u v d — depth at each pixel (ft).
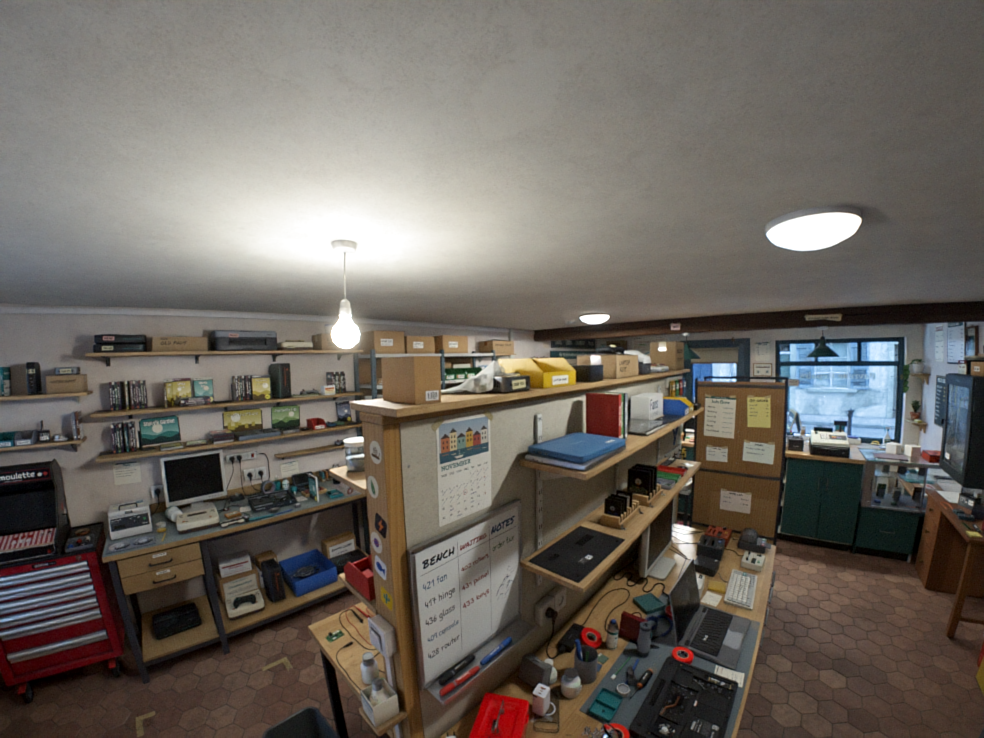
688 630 4.086
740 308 10.123
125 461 6.719
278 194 2.741
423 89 1.698
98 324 6.327
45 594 4.590
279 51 1.336
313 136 2.024
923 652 4.832
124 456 6.108
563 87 1.697
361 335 10.773
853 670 5.047
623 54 1.443
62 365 5.842
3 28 0.770
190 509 7.314
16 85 1.053
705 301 8.902
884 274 5.122
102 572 5.408
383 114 1.882
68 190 2.065
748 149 2.134
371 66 1.506
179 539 5.995
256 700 5.432
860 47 1.127
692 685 3.215
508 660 3.699
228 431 7.828
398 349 10.741
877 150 1.864
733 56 1.364
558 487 4.330
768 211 3.128
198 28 1.118
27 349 5.350
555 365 4.461
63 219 2.479
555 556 3.777
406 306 9.120
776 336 15.791
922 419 11.433
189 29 1.111
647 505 4.951
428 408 2.632
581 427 4.717
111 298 5.759
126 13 0.945
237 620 6.919
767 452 7.255
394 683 2.756
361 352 10.027
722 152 2.210
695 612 4.409
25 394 5.267
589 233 4.002
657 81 1.604
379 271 5.500
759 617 4.164
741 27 1.192
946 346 9.319
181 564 5.986
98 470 6.313
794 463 10.037
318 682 6.047
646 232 3.929
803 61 1.302
